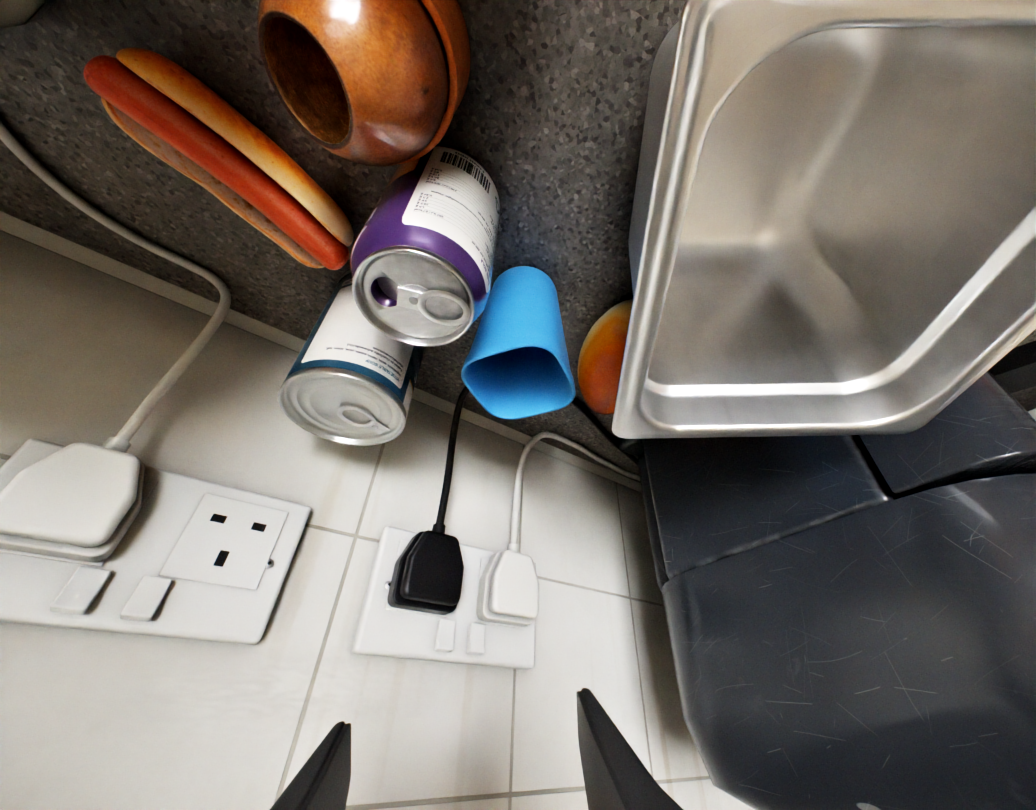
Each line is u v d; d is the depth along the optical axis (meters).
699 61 0.097
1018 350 0.300
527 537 0.414
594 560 0.454
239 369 0.324
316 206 0.243
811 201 0.263
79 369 0.263
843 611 0.232
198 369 0.306
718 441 0.347
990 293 0.170
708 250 0.289
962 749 0.183
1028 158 0.152
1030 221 0.154
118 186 0.261
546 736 0.326
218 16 0.201
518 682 0.334
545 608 0.385
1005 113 0.159
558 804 0.306
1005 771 0.173
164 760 0.205
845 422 0.211
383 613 0.289
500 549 0.387
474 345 0.255
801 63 0.217
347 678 0.267
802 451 0.286
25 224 0.278
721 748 0.264
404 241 0.175
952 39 0.173
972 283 0.175
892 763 0.200
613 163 0.254
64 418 0.247
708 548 0.318
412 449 0.383
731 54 0.095
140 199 0.267
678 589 0.327
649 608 0.469
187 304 0.322
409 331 0.210
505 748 0.303
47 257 0.283
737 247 0.289
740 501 0.311
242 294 0.324
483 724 0.302
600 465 0.530
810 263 0.268
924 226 0.194
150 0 0.196
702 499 0.339
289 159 0.237
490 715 0.308
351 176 0.258
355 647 0.270
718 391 0.224
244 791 0.216
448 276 0.185
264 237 0.288
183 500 0.253
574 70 0.219
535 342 0.235
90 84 0.188
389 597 0.289
